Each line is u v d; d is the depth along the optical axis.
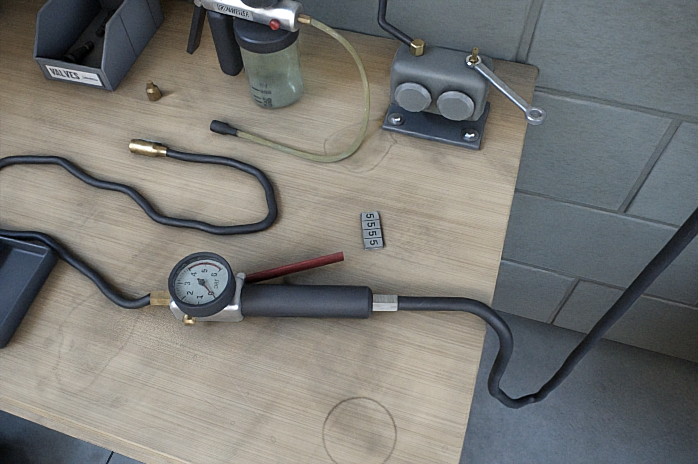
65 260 0.611
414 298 0.561
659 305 1.135
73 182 0.678
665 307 1.134
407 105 0.648
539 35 0.734
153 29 0.820
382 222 0.636
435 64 0.619
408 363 0.547
